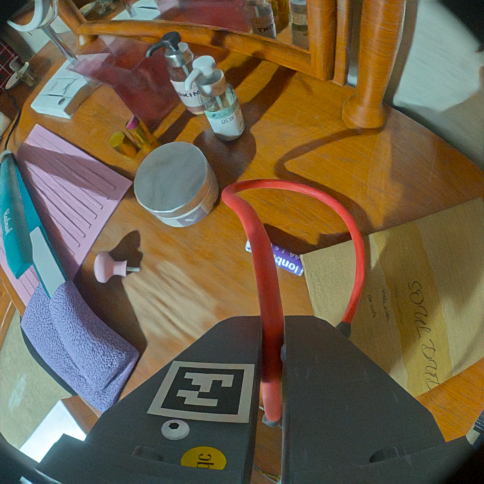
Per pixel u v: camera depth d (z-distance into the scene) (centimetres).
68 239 29.1
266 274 10.0
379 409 5.2
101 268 24.3
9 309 116.4
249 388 6.5
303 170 25.8
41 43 69.0
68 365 23.9
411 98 24.6
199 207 24.2
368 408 5.3
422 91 22.4
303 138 26.6
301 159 26.1
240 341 8.8
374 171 24.4
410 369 19.1
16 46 81.0
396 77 23.5
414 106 25.2
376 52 15.8
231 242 25.5
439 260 20.8
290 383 6.6
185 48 21.3
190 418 5.5
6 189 26.3
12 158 33.6
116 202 28.7
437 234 21.3
